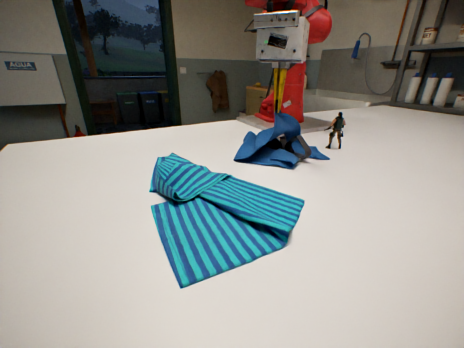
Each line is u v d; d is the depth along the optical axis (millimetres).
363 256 287
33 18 2186
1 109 2288
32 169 512
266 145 660
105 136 759
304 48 523
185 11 2812
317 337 199
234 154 618
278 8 493
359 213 373
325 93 2678
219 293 237
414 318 216
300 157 575
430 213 376
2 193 415
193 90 3207
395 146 709
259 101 3048
